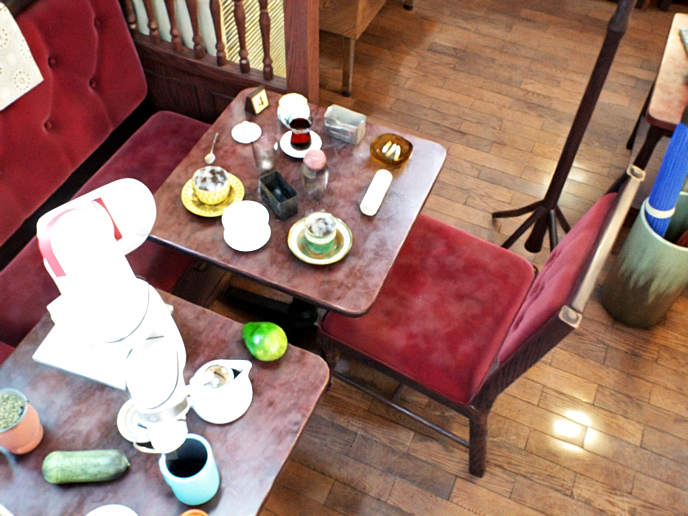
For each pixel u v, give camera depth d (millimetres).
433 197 2556
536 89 2964
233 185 1665
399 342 1700
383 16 3271
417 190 1690
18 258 1811
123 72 2024
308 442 1958
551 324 1301
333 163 1740
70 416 1303
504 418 2019
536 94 2943
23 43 1680
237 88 2060
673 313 2264
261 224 1524
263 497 1219
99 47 1921
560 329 1294
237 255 1551
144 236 1174
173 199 1650
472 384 1666
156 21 2144
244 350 1401
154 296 1030
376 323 1726
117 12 1946
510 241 2204
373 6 2681
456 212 2513
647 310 2139
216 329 1430
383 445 1958
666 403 2063
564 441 1981
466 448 1959
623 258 2099
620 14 1601
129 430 1277
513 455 1950
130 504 1205
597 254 1366
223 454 1266
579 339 2193
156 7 2101
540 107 2891
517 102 2907
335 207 1648
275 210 1606
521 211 2279
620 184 1541
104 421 1299
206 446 1148
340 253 1543
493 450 1958
